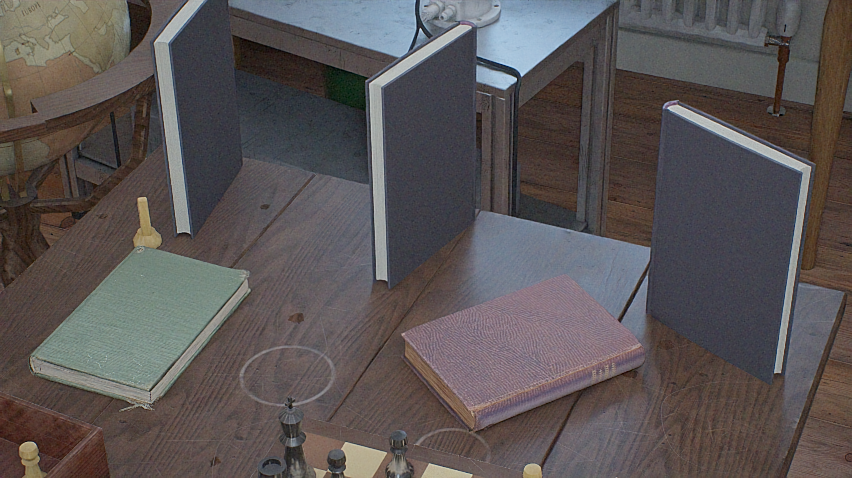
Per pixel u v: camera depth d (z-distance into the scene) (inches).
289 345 61.12
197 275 63.38
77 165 117.63
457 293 63.76
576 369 58.04
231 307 62.78
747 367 59.34
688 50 135.99
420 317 62.48
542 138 130.07
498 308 60.95
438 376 57.72
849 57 104.53
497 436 56.70
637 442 56.36
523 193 123.32
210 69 66.32
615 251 66.05
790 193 54.30
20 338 61.66
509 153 94.47
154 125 114.50
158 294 62.33
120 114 134.02
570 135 130.43
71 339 59.97
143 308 61.59
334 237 67.11
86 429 53.80
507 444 56.35
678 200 58.54
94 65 74.82
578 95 135.88
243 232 67.49
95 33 74.48
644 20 132.61
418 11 96.87
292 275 64.89
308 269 65.23
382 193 61.97
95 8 74.50
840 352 106.81
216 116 67.74
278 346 61.07
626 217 120.43
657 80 137.88
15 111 72.99
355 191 70.04
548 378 57.59
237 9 100.04
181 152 64.67
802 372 59.46
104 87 72.57
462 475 54.27
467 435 56.76
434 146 63.16
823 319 62.11
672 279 60.52
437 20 97.42
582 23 97.72
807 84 133.27
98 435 53.65
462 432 56.90
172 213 66.58
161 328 60.59
